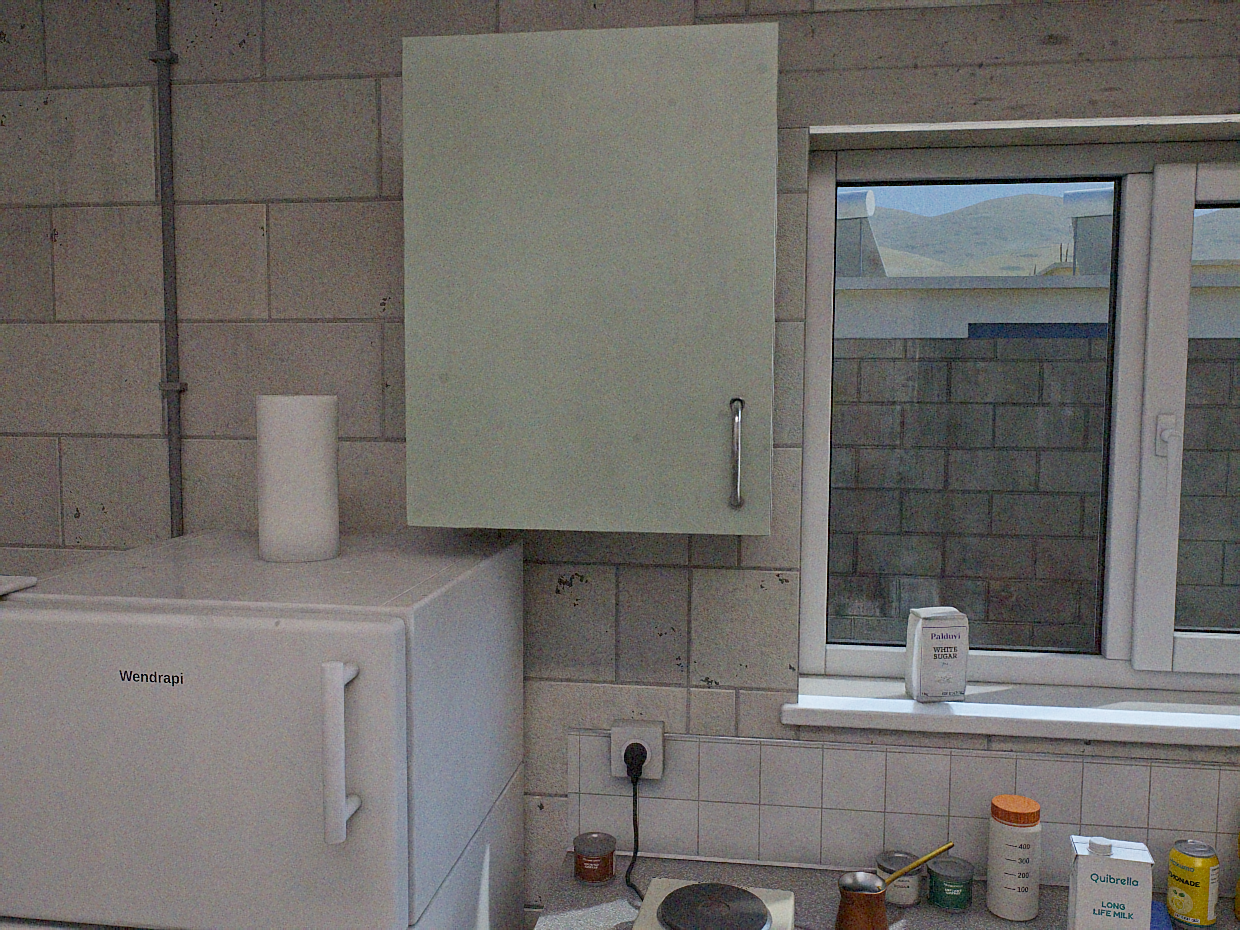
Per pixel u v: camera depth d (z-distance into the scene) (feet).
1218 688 5.834
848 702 5.627
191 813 3.789
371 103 5.662
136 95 5.847
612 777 5.738
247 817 3.759
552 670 5.772
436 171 4.601
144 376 5.976
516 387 4.627
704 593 5.619
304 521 4.767
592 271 4.539
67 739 3.836
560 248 4.551
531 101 4.517
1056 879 5.444
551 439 4.624
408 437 4.716
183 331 5.922
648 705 5.714
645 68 4.438
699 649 5.648
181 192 5.855
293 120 5.731
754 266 4.440
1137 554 5.792
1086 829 5.402
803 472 6.061
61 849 3.876
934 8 5.231
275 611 3.906
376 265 5.730
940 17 5.220
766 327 4.453
